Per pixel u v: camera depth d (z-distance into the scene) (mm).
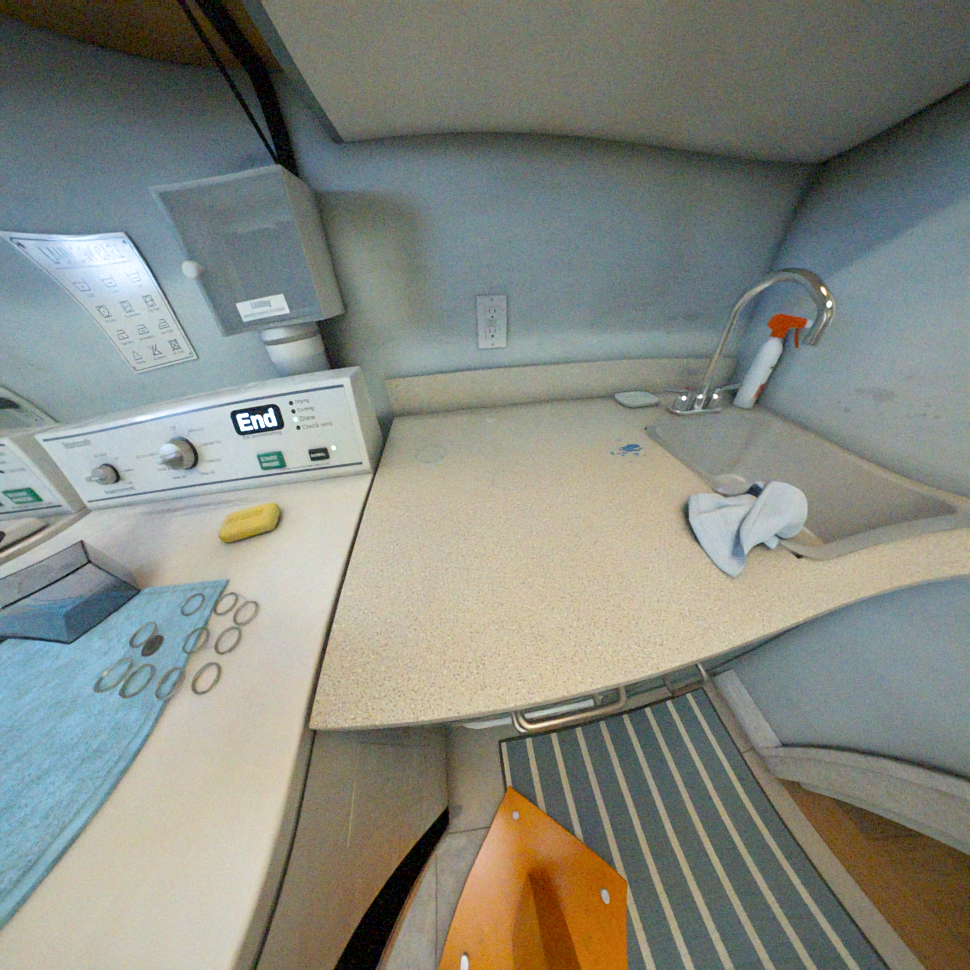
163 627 240
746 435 592
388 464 485
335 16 177
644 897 477
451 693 205
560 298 543
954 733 363
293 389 396
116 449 385
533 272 505
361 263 457
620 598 261
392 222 423
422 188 396
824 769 495
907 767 396
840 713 471
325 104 252
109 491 409
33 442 375
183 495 435
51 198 320
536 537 333
